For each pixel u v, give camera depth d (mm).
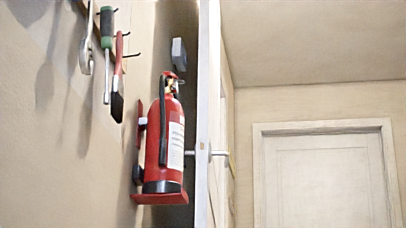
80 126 1094
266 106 4507
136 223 1467
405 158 4166
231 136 4230
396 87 4403
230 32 3813
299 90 4519
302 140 4456
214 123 2179
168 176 1417
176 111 1497
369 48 3978
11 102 815
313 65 4228
